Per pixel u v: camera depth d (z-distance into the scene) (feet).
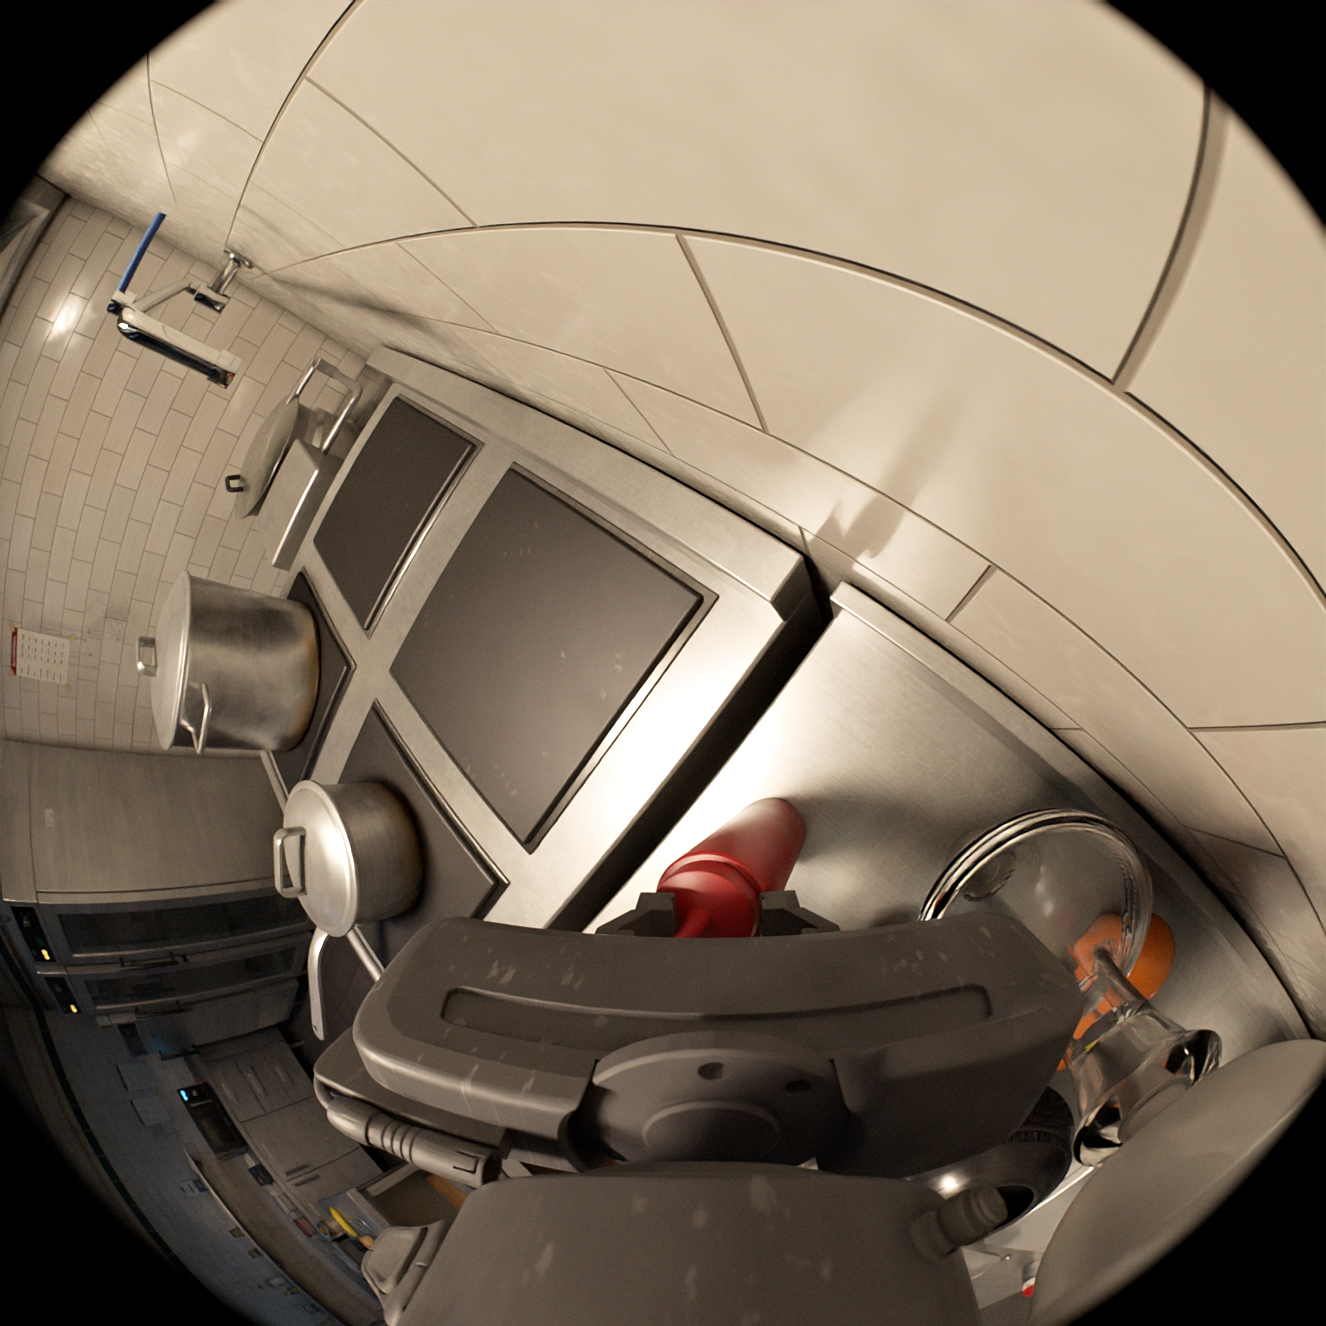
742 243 0.264
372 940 1.673
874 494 0.534
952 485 0.389
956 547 0.494
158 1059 3.817
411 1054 0.250
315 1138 4.580
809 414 0.462
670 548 1.399
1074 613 0.392
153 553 3.412
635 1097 0.243
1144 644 0.313
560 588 1.484
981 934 0.363
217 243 1.069
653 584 1.359
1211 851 0.432
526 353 0.879
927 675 0.937
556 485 1.608
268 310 3.060
